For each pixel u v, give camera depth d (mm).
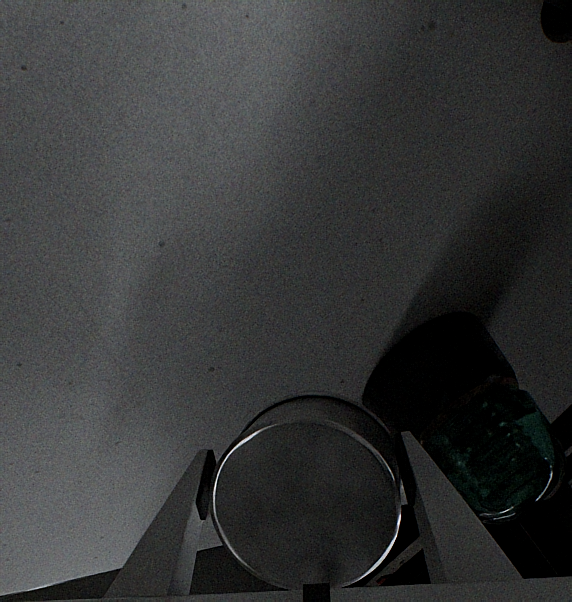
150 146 121
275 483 164
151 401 208
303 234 167
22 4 84
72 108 106
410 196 169
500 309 258
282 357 220
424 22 115
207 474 172
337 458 154
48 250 135
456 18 116
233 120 123
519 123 156
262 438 157
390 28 114
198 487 167
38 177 116
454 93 138
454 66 129
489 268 223
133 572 138
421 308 230
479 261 216
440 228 189
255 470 164
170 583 132
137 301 163
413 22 114
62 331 160
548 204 199
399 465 167
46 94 101
